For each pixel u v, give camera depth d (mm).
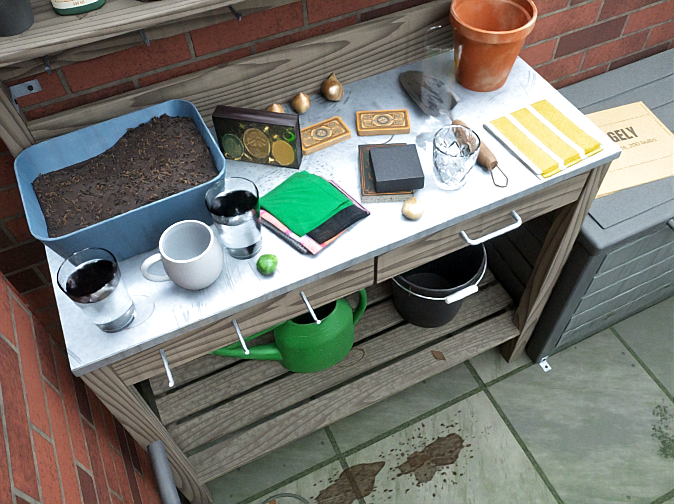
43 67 939
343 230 976
